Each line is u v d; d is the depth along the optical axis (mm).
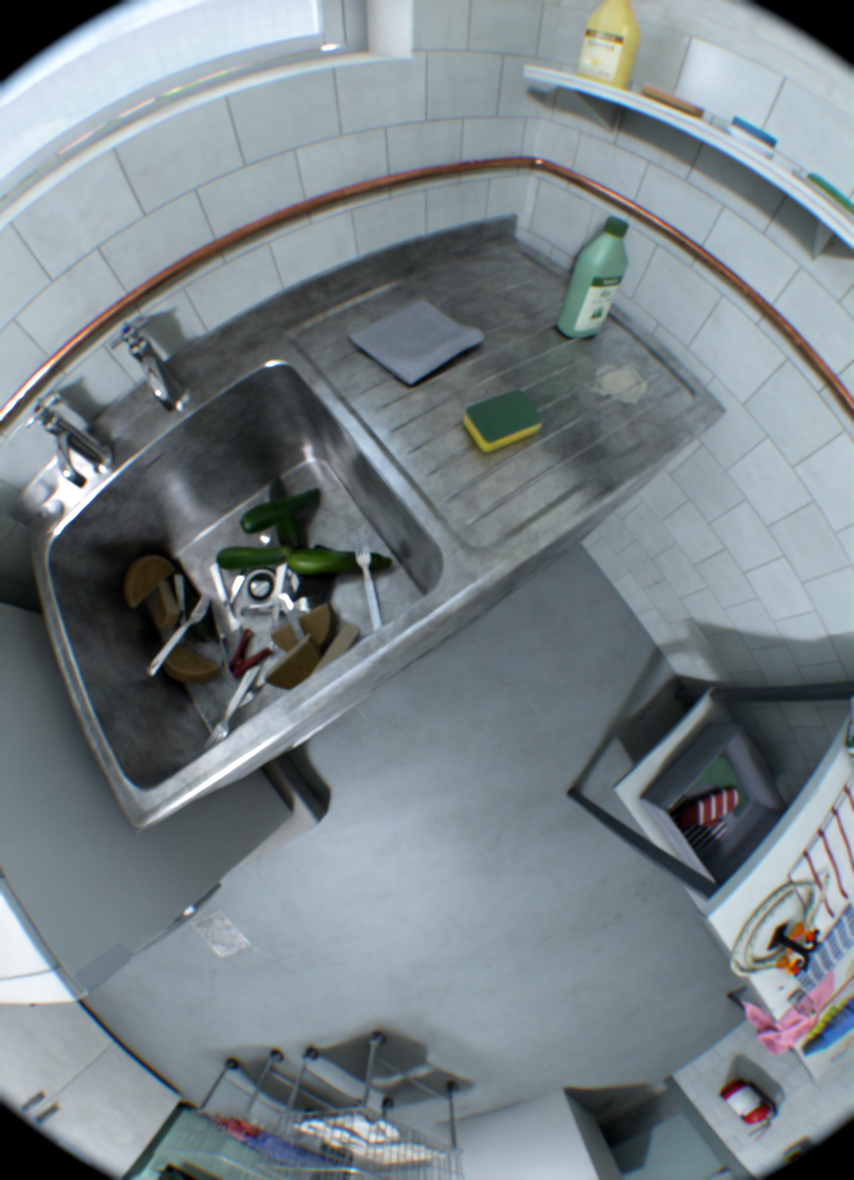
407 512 529
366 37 168
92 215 214
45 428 382
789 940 331
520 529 515
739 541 776
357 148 350
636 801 1056
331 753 1287
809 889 370
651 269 525
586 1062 919
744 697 955
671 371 596
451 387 570
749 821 992
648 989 1037
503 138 414
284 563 759
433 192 498
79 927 256
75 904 281
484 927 1147
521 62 232
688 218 380
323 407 567
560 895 1177
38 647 523
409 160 409
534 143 440
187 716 689
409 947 1121
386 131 336
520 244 668
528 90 302
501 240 670
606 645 1384
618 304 653
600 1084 851
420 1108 827
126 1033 801
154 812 418
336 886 1176
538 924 1148
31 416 383
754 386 518
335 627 785
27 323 266
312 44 154
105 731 449
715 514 803
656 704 1338
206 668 726
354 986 1064
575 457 547
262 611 773
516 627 1393
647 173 358
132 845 473
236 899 1139
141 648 672
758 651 890
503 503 527
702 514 842
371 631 785
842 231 142
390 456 536
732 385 560
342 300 610
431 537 511
